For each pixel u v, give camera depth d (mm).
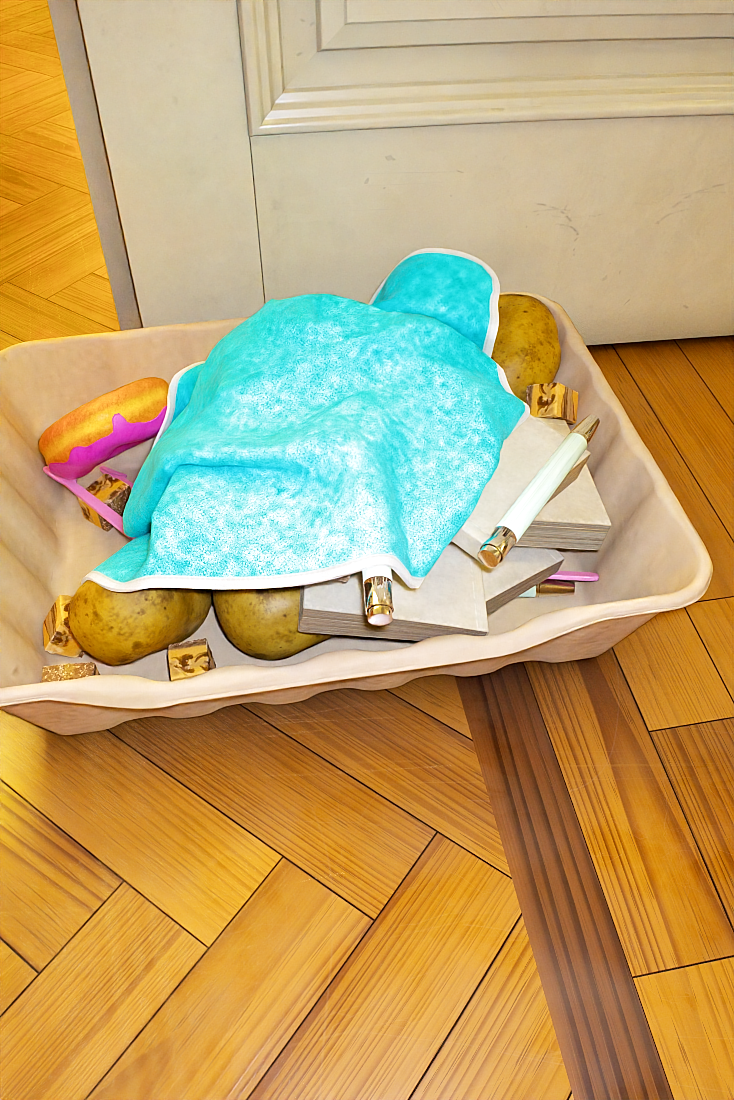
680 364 777
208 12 549
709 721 530
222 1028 415
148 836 482
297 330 525
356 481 446
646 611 472
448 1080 399
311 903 457
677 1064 402
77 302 848
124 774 507
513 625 577
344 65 595
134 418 578
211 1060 405
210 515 461
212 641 568
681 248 721
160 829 484
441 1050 408
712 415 728
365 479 448
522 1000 423
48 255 911
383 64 598
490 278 572
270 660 559
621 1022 416
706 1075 399
